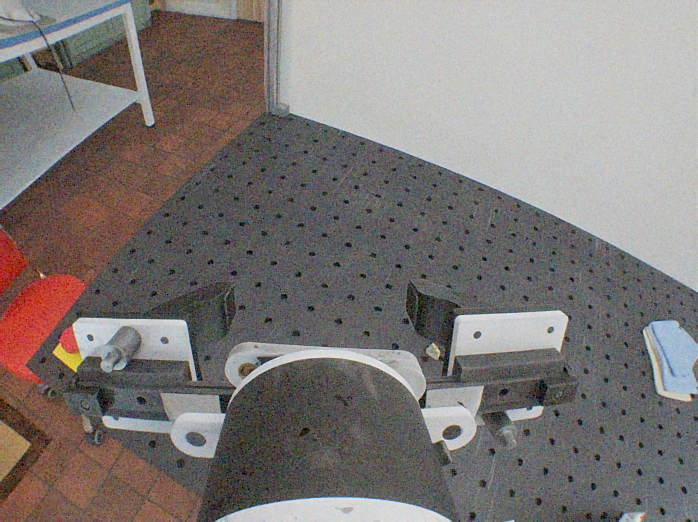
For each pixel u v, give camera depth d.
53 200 1.715
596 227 0.848
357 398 0.080
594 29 0.542
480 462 0.533
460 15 0.636
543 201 0.869
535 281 0.752
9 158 1.551
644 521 0.484
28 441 1.062
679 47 0.499
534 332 0.128
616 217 0.801
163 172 1.912
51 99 1.889
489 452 0.554
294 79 0.897
